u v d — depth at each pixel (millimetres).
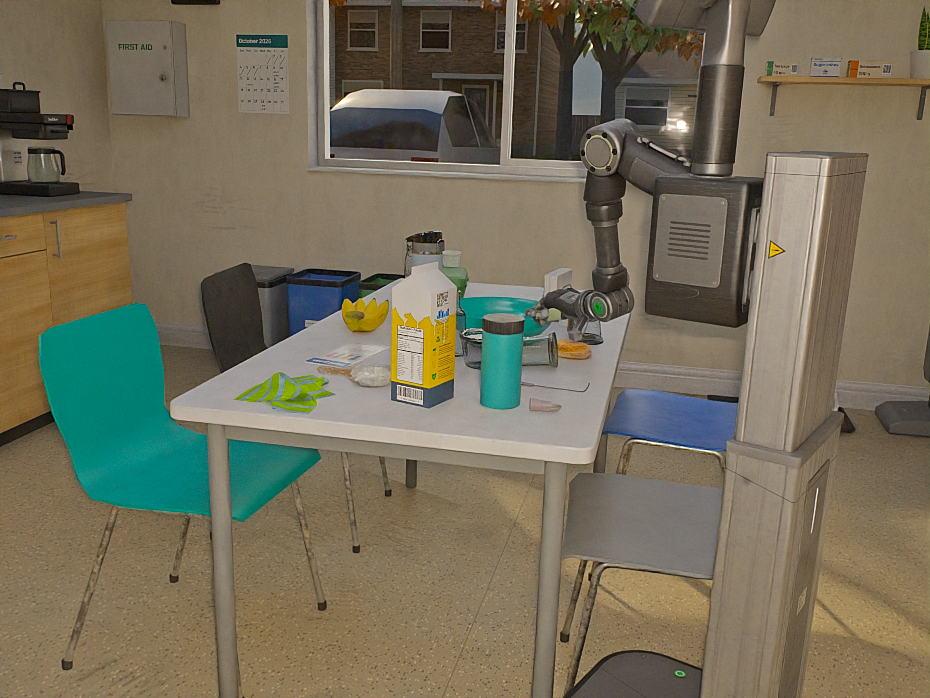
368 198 4557
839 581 2601
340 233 4636
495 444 1526
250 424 1624
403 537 2788
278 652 2168
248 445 2272
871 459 3592
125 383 2174
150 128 4732
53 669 2074
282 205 4670
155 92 4515
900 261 4066
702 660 2192
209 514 1861
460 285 2677
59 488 3067
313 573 2327
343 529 2829
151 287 4961
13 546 2650
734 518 1298
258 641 2211
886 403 4129
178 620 2291
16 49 4067
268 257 4760
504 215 4421
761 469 1260
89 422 2047
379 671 2106
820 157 1148
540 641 1658
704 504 2020
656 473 3373
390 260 4611
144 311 2252
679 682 1691
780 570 1273
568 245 4386
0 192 3746
